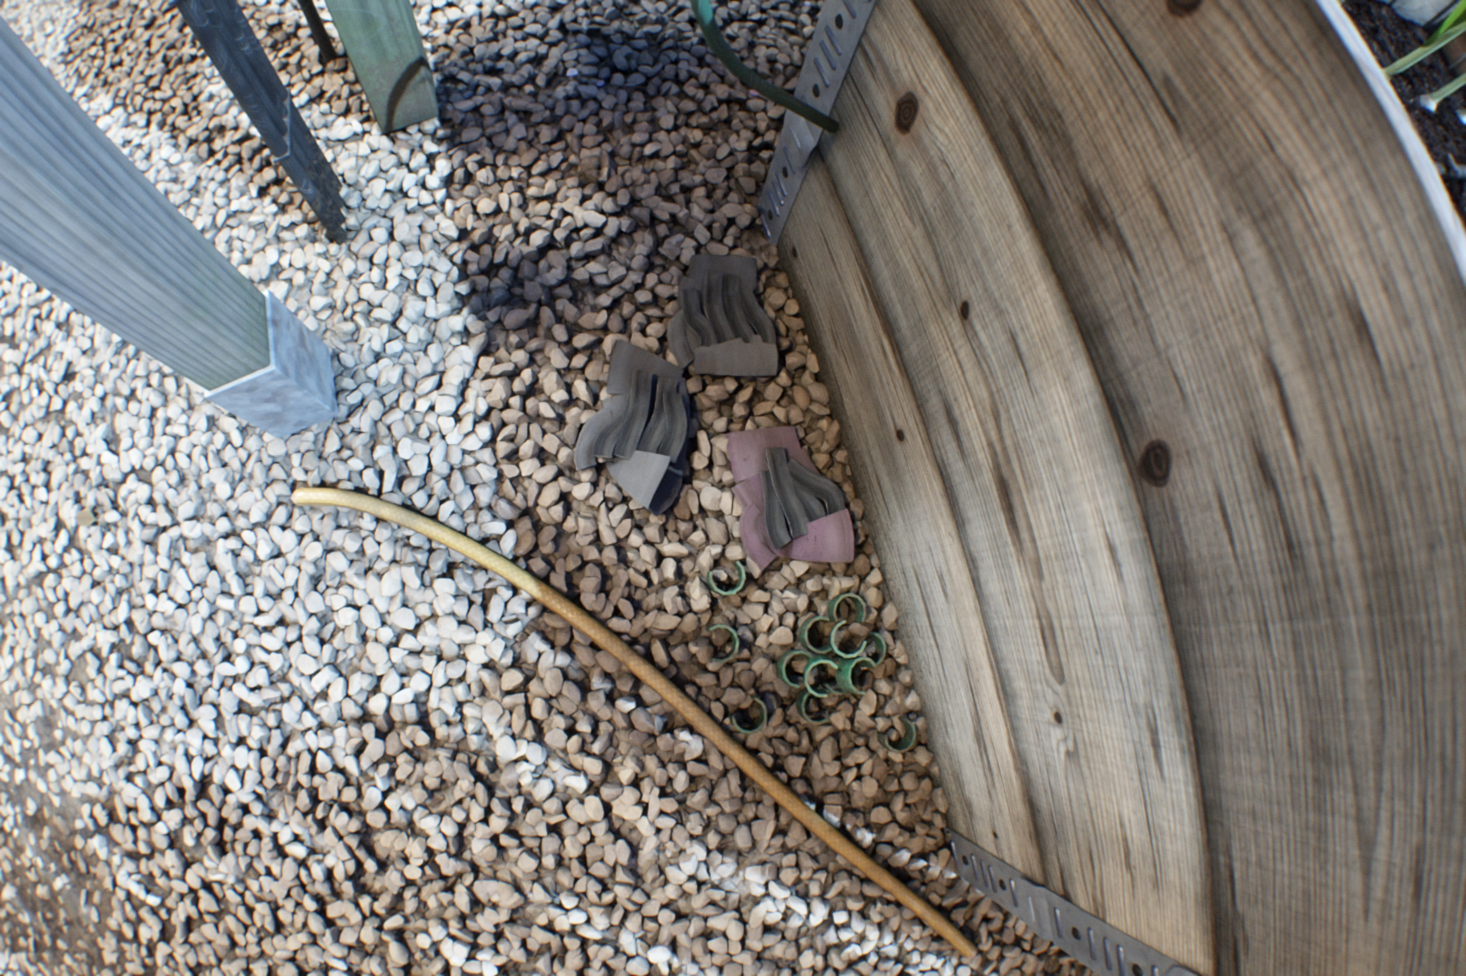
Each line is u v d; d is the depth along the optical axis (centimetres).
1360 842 15.8
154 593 55.4
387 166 66.4
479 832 54.5
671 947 54.9
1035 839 43.6
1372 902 14.6
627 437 61.5
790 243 65.6
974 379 40.5
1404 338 13.0
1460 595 11.9
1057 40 24.3
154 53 68.5
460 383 64.4
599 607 59.9
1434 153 34.7
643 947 55.0
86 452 57.0
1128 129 22.5
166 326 35.6
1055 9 23.6
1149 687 29.3
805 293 65.5
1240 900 22.6
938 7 31.5
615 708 58.6
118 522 55.2
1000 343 36.8
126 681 51.8
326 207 58.2
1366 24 39.2
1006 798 47.4
